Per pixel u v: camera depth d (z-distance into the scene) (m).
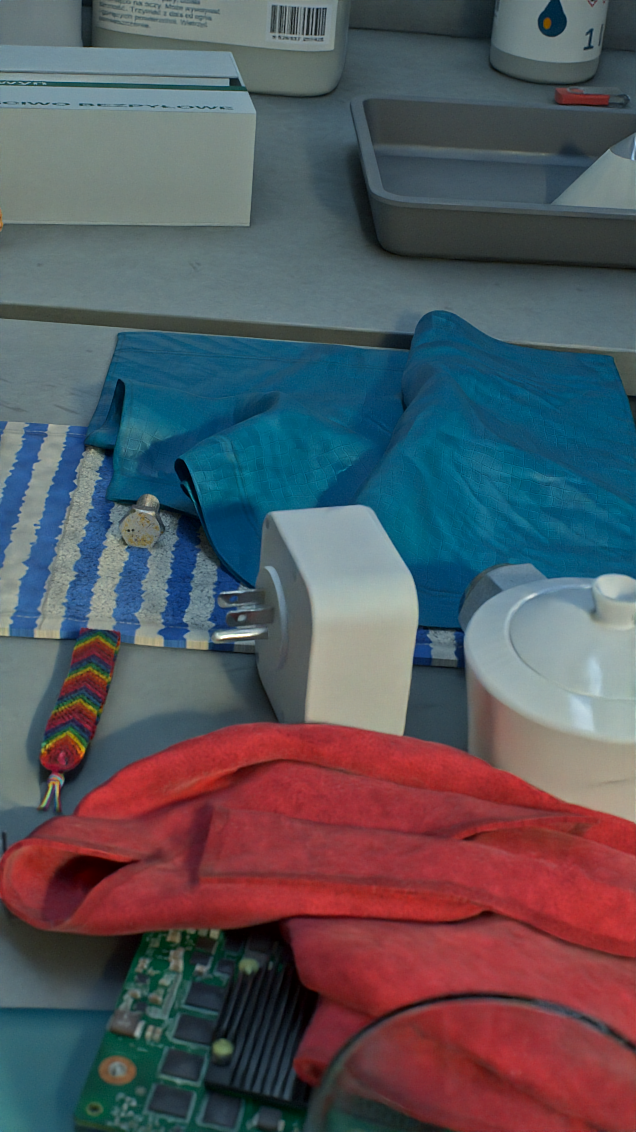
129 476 0.811
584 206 1.056
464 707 0.693
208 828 0.592
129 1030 0.524
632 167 1.110
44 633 0.709
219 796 0.609
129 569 0.750
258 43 1.294
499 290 1.043
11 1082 0.518
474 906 0.555
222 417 0.842
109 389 0.892
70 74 1.082
